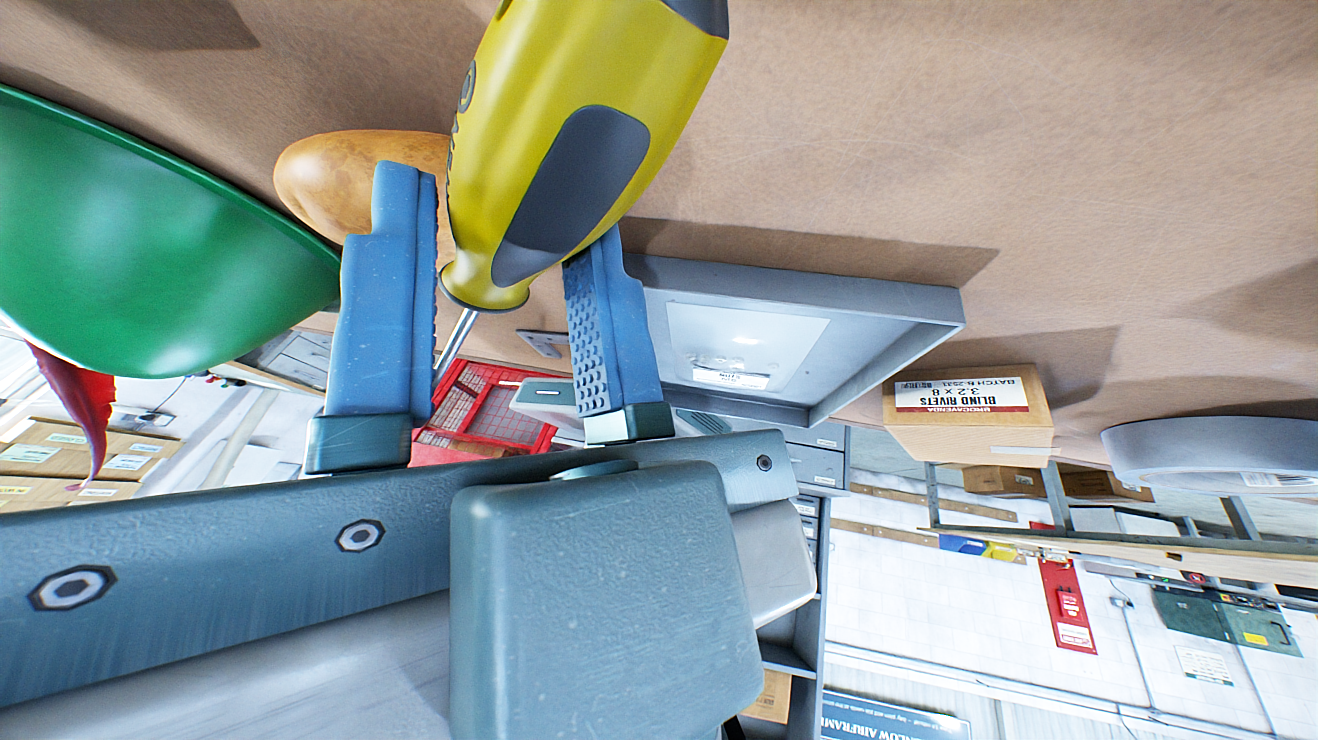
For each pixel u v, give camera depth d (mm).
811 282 197
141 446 2096
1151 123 112
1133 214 139
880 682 3733
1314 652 3875
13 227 196
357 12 123
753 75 119
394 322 70
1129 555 1869
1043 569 4200
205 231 227
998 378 251
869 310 185
